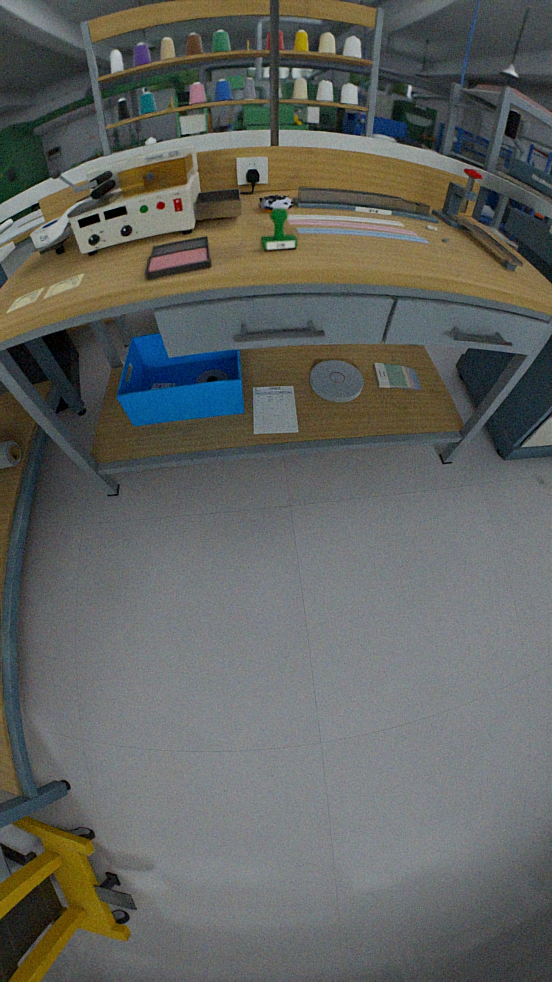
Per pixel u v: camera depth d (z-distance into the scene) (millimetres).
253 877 510
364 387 1143
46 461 1215
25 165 3000
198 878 491
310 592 993
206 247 465
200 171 622
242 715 819
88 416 1319
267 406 1092
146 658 889
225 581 1009
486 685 823
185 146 430
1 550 774
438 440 1051
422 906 337
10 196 3396
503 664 849
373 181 676
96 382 1417
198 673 876
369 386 1146
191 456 1009
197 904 404
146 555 1043
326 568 1028
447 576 1005
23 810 367
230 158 597
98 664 869
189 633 931
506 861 380
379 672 873
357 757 749
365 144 670
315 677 873
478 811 580
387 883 454
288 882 496
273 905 421
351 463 1204
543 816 466
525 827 465
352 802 672
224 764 743
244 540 1071
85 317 490
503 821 520
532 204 732
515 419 1069
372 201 600
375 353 1233
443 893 360
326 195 589
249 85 479
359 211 615
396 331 596
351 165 630
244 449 1020
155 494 1146
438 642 906
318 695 847
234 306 518
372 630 935
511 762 662
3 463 849
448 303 533
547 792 535
